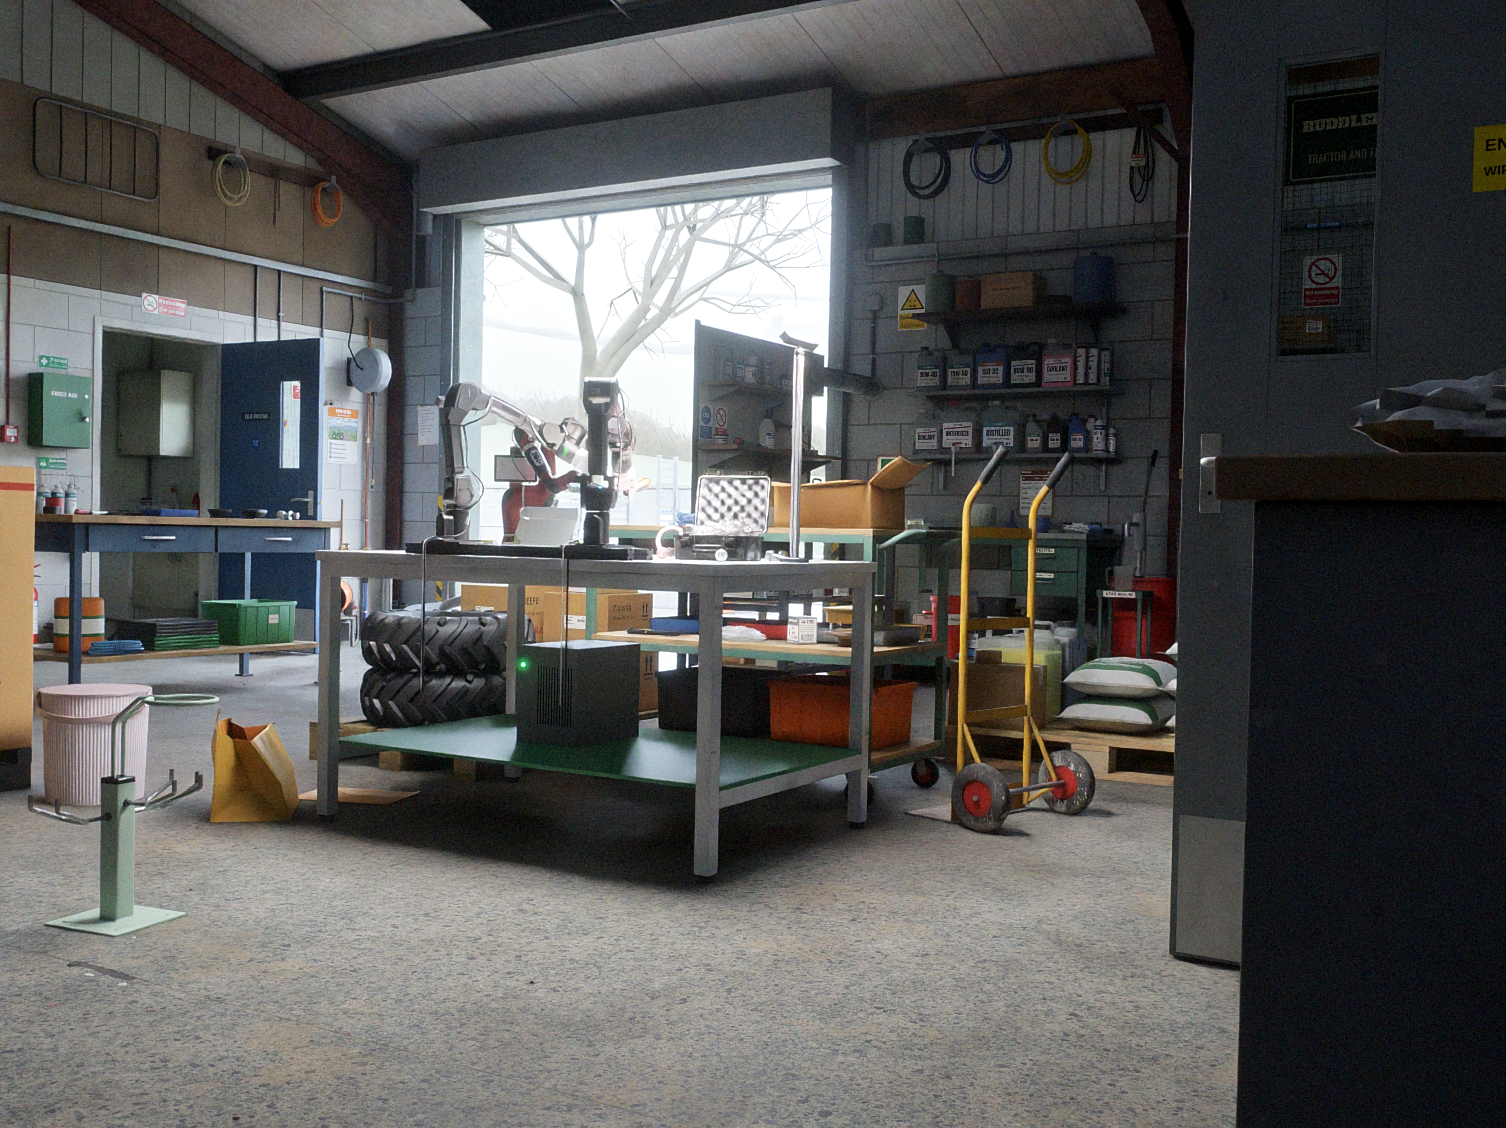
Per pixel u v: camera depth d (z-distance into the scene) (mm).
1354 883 796
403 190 11376
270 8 9644
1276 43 2921
